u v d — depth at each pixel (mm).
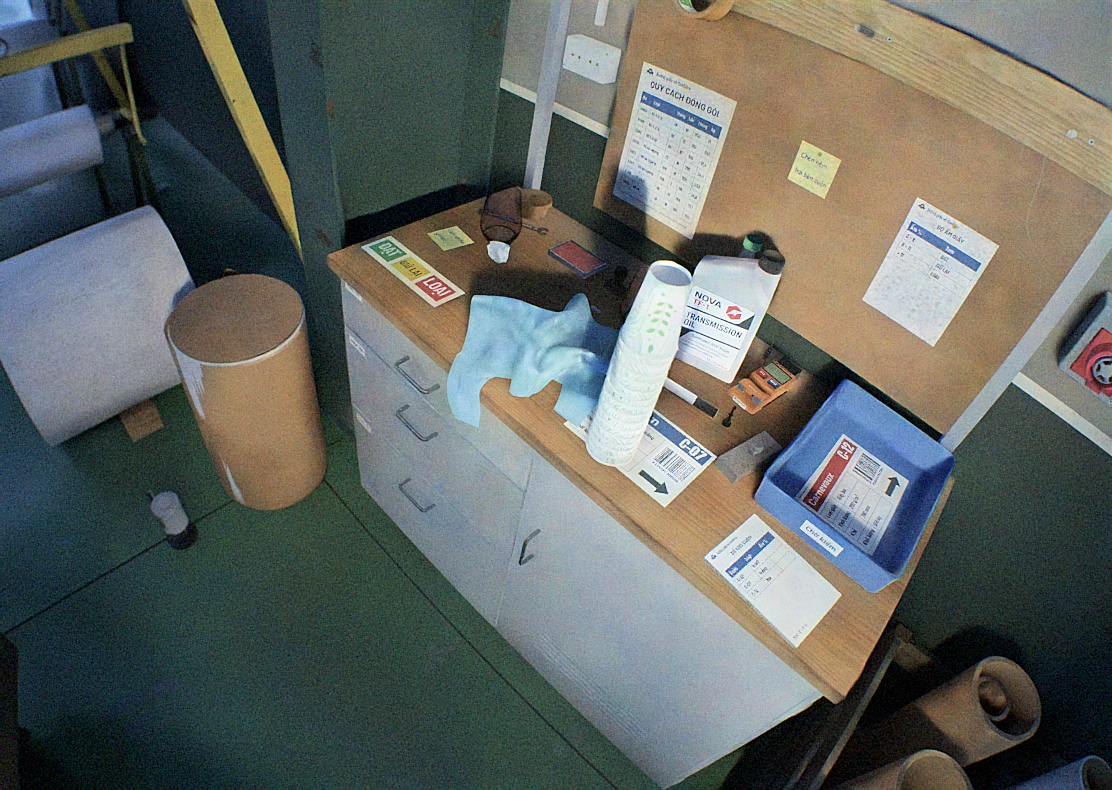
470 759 1397
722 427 1045
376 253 1257
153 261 1706
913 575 1214
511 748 1431
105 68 3412
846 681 736
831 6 805
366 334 1311
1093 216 680
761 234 1102
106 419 1828
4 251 2496
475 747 1420
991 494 1013
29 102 3769
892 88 816
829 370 1178
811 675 749
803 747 1227
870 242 955
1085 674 966
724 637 887
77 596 1487
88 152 2162
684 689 1035
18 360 1449
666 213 1234
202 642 1484
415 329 1111
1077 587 933
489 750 1420
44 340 1496
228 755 1295
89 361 1597
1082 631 948
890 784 854
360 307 1276
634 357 804
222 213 2915
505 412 1003
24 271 1517
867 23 781
